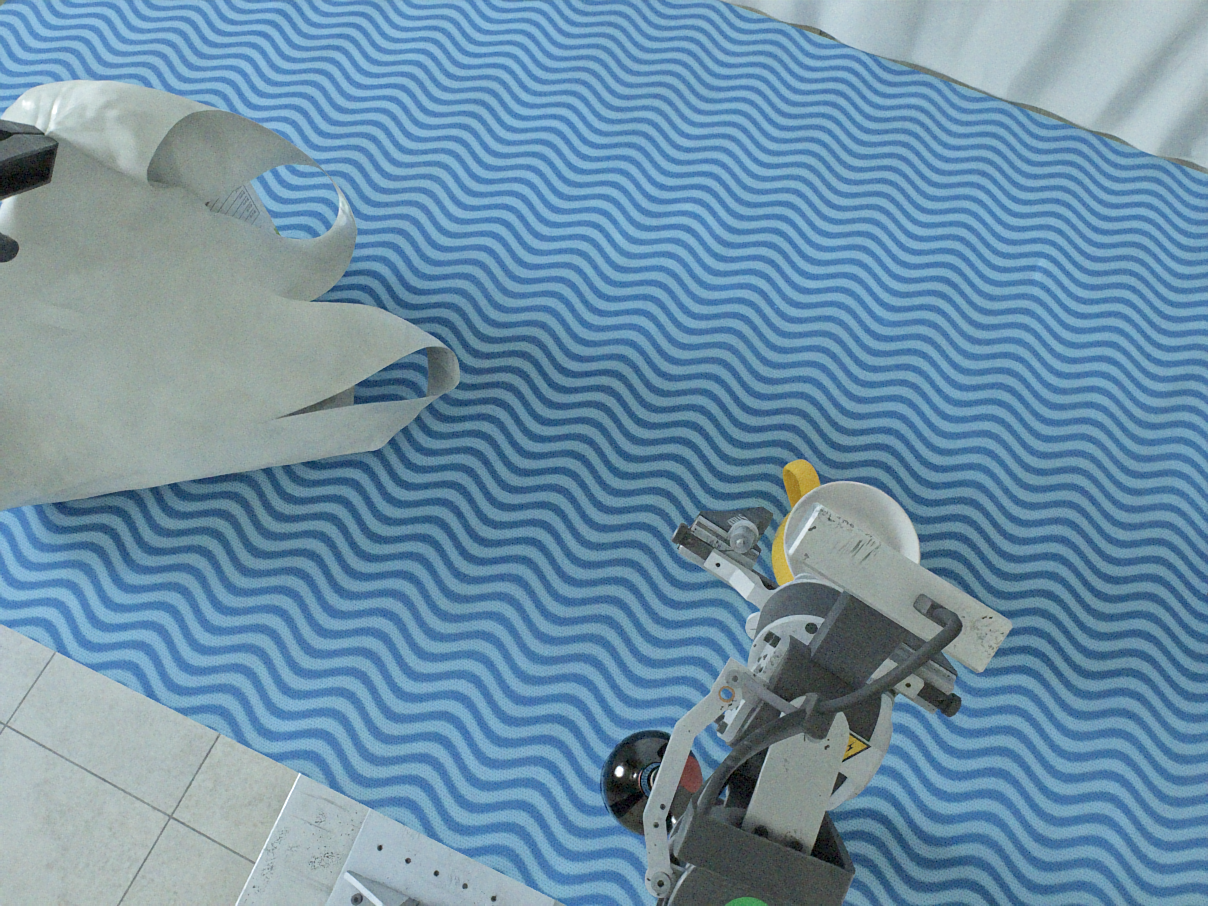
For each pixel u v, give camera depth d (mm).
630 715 612
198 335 580
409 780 593
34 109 512
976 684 626
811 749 345
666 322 721
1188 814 600
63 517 650
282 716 605
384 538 651
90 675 1339
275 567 641
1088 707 623
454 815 587
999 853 588
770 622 426
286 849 838
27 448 581
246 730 601
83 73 794
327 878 830
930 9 768
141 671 613
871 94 811
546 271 735
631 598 641
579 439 683
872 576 353
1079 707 623
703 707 361
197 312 575
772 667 371
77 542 644
